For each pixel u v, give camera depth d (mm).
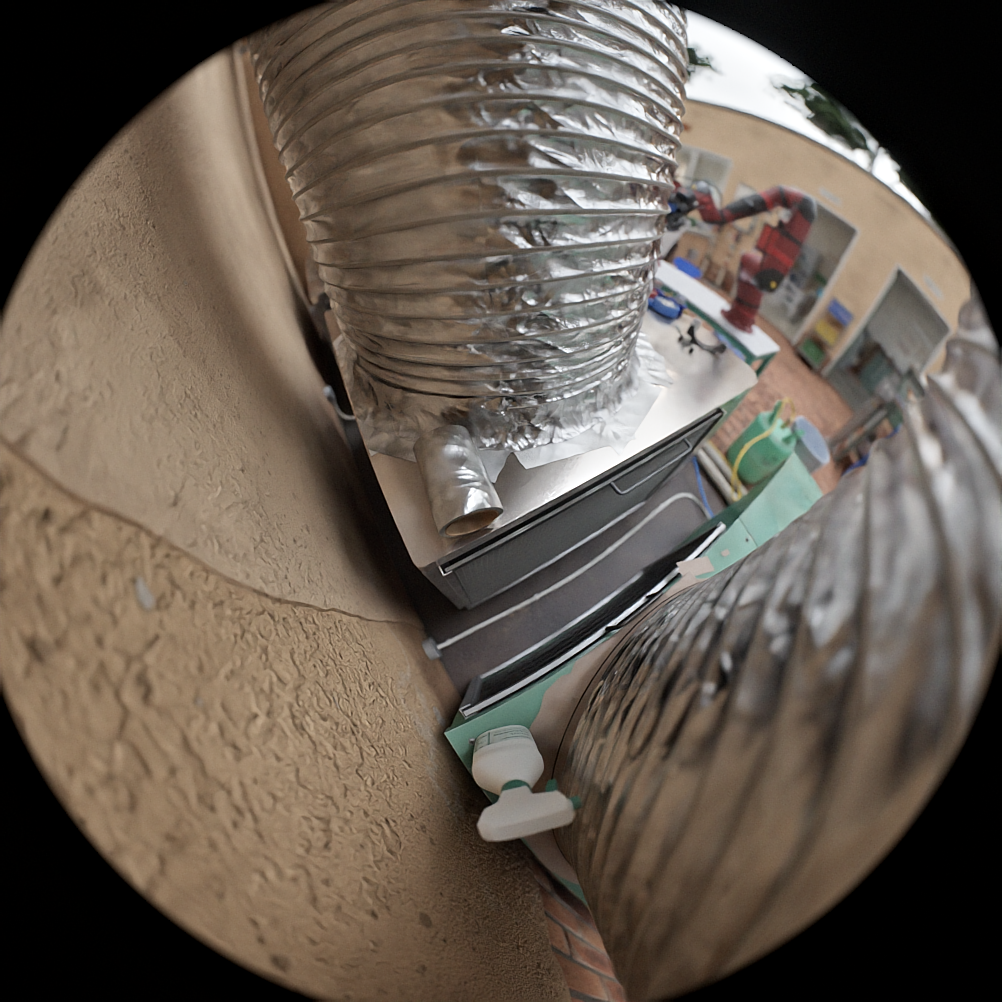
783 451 956
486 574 658
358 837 124
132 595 81
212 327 259
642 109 90
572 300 317
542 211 206
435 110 99
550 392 468
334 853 91
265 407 426
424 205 201
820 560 97
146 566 101
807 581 103
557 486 483
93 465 64
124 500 90
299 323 1032
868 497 70
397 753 294
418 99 85
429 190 183
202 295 225
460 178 170
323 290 873
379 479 485
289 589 285
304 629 283
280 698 177
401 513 458
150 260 93
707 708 127
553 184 181
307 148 122
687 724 129
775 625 114
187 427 185
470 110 103
